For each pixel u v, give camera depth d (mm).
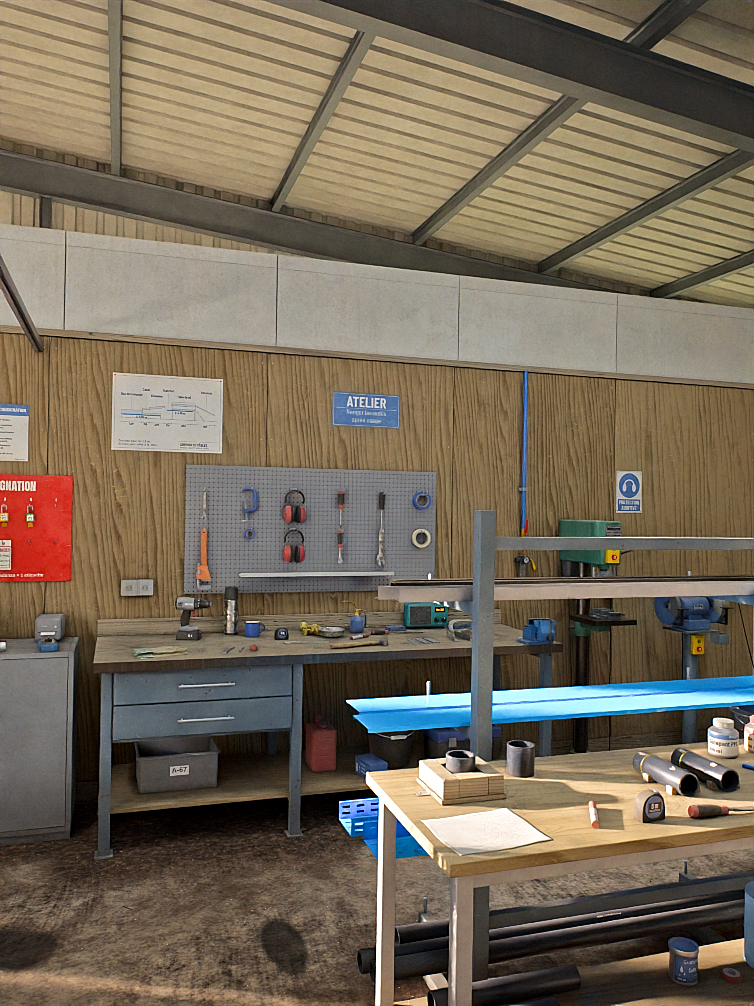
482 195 10211
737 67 6983
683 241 10869
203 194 10817
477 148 8939
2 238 4211
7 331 4189
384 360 4826
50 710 3824
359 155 9425
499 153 8979
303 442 4683
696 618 5115
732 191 9277
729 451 5618
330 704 4731
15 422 4207
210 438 4516
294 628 4629
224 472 4520
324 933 3041
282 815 4183
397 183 10065
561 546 2483
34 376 4238
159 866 3577
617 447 5338
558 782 2189
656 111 6641
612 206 10042
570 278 12599
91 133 9636
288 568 4632
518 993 2237
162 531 4438
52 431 4265
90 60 8032
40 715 3810
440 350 4970
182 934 3017
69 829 3849
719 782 2133
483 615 2391
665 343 5479
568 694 2827
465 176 9660
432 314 4954
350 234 11337
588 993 2296
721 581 2852
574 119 8116
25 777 3790
